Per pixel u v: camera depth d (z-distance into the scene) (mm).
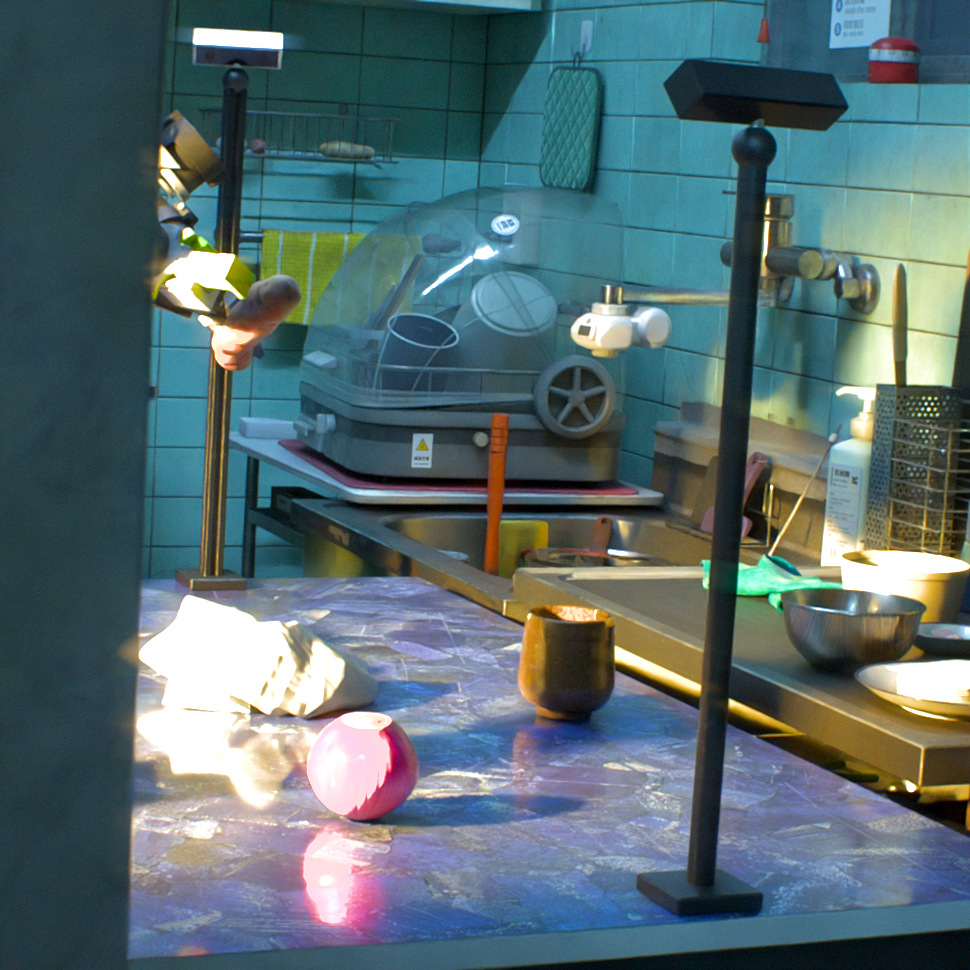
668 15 3573
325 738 1742
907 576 2398
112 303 355
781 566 2666
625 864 1688
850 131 3118
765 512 3237
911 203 2988
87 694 362
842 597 2315
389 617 2530
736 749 2044
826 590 2313
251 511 3943
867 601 2312
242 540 4144
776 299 3138
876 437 2727
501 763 1951
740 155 1545
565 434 3382
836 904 1621
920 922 1635
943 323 2922
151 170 355
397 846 1699
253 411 4120
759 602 2574
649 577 2685
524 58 4041
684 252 3526
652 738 2067
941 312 2926
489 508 3233
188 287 2009
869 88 3073
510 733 2054
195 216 2220
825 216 3171
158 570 4097
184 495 4096
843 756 2758
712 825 1599
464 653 2372
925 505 2634
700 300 3070
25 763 360
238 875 1607
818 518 3114
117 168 353
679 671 2320
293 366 4135
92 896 366
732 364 1563
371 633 2441
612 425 3427
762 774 1964
